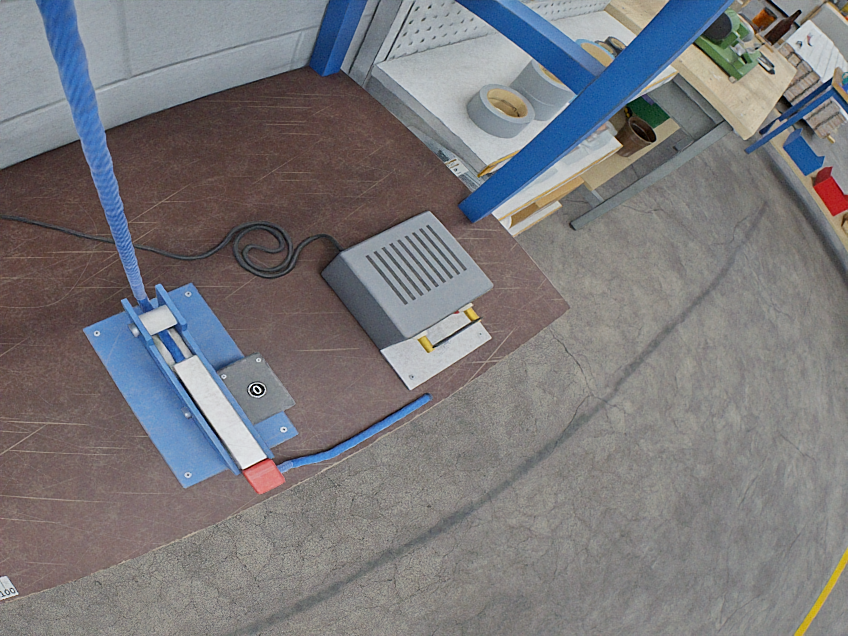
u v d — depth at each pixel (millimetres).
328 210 657
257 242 636
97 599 1134
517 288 604
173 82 690
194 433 526
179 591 1147
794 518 971
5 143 649
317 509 1249
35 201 666
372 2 683
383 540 1197
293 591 1139
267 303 600
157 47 603
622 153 1524
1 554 466
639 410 1316
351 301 572
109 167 225
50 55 535
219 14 588
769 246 1612
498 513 1207
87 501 497
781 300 1472
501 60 816
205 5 561
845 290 1471
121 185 676
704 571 975
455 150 743
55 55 147
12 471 511
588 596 1030
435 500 1242
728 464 1168
